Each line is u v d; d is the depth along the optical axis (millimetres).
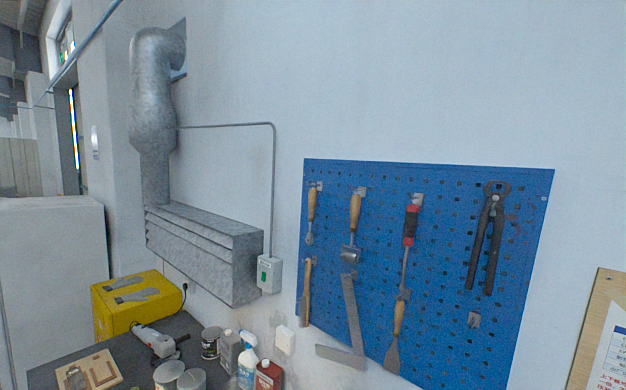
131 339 1446
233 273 1045
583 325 502
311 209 855
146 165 1472
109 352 1327
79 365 1236
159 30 1394
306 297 912
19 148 5403
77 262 1838
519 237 545
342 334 877
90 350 1348
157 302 1654
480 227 549
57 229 1730
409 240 650
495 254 533
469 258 609
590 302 492
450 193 622
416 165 667
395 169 705
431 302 675
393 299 744
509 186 512
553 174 501
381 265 759
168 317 1608
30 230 1635
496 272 577
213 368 1280
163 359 1277
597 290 485
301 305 923
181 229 1363
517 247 548
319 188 881
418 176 667
